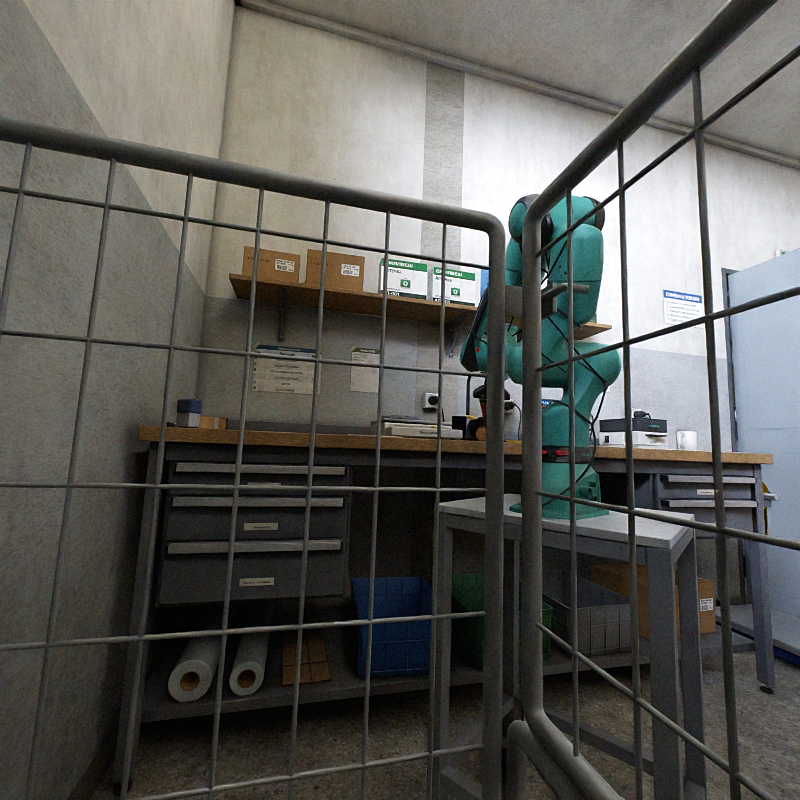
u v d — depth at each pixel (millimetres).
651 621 607
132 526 1103
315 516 1139
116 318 927
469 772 1068
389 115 2049
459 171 2118
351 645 1405
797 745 1218
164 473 1063
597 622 1407
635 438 1792
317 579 1122
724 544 176
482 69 2189
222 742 1140
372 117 2023
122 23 863
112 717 1057
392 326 1933
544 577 1807
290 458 1140
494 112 2215
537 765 280
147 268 1085
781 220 2720
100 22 778
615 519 773
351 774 1046
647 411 2266
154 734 1160
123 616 1084
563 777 263
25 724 695
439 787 812
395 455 1218
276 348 1780
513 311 364
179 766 1050
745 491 1553
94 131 783
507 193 2181
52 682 769
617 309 2288
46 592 730
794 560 2096
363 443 1163
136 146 288
